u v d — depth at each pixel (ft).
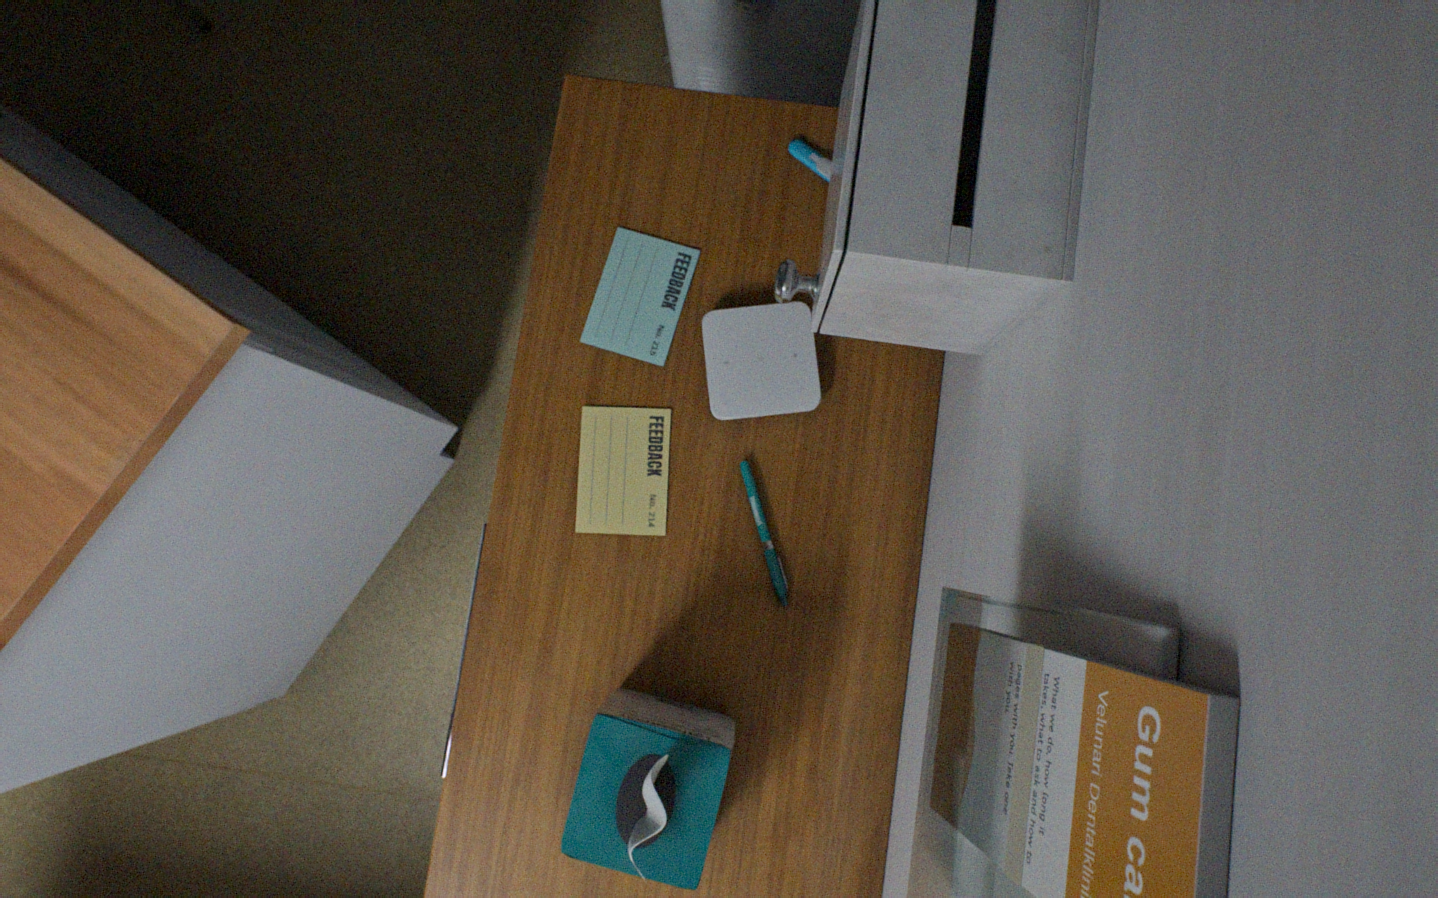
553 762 2.685
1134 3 1.540
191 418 2.934
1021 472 1.831
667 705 2.591
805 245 2.867
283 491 3.772
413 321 5.546
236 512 3.540
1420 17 0.807
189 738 5.262
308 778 5.227
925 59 1.722
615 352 2.832
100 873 5.178
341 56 5.761
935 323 2.078
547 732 2.695
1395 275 0.789
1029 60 1.720
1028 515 1.745
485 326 5.537
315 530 4.278
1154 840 0.977
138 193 5.665
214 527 3.464
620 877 2.644
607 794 2.276
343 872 5.163
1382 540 0.760
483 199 5.635
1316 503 0.855
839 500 2.769
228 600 3.930
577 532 2.766
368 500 4.620
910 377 2.812
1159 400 1.229
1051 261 1.672
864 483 2.774
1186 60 1.292
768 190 2.890
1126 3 1.580
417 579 5.358
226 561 3.706
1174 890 0.935
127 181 5.675
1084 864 1.095
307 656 5.247
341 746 5.247
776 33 4.428
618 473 2.779
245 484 3.473
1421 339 0.747
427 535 5.388
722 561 2.751
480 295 5.561
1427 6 0.800
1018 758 1.287
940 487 2.620
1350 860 0.749
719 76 4.909
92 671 3.333
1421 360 0.744
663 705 2.575
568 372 2.826
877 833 2.651
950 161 1.697
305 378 3.392
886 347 2.824
